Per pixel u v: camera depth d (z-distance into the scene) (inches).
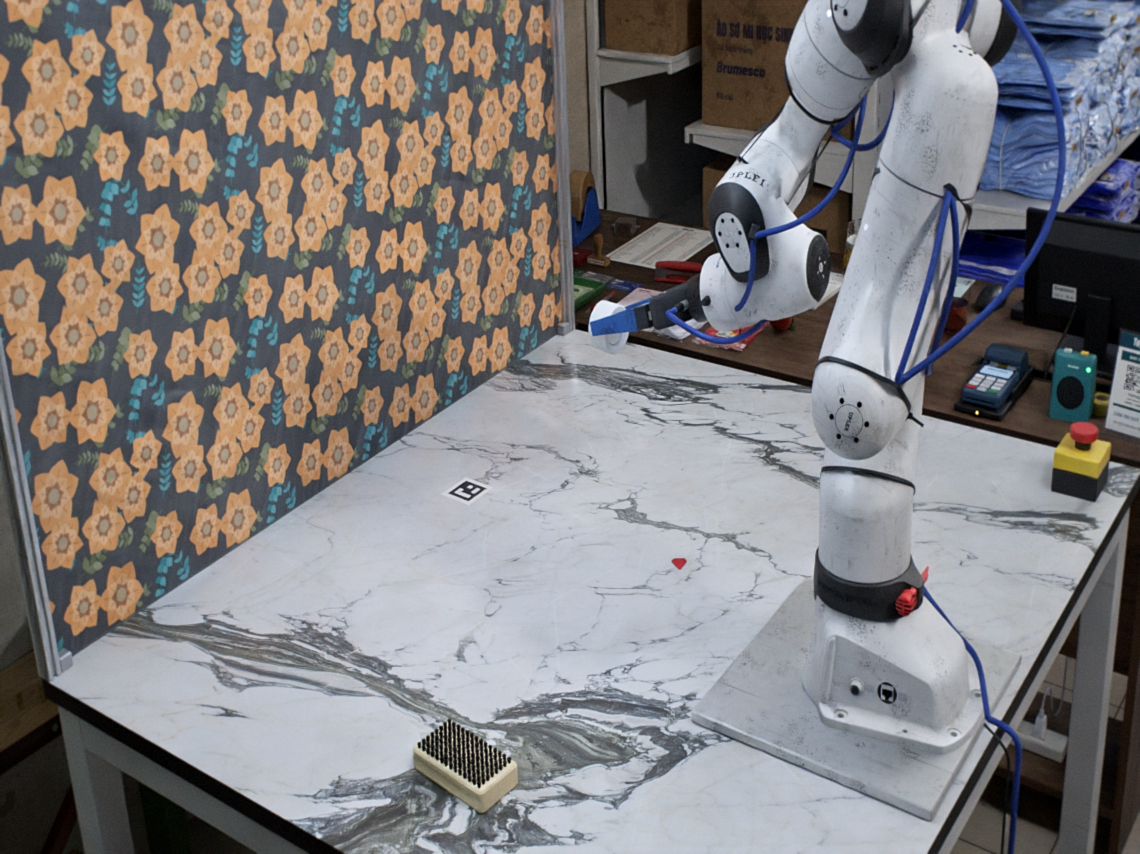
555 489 85.97
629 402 96.01
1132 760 109.15
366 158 86.17
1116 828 109.66
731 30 144.69
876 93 134.97
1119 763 107.90
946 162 55.25
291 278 82.41
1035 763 114.69
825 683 64.23
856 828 58.93
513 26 96.45
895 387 56.55
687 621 72.85
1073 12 137.37
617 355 103.03
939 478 84.33
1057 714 119.65
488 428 93.82
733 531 80.41
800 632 70.38
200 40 74.01
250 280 79.70
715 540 79.67
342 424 88.19
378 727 66.73
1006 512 80.44
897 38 55.26
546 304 105.24
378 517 84.25
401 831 60.41
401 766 64.15
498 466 89.02
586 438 91.69
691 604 74.20
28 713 92.52
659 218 170.27
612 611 74.07
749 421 92.43
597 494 85.11
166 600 77.60
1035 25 138.85
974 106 54.64
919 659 62.23
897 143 56.25
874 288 57.60
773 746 63.03
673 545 79.47
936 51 55.38
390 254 89.46
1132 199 156.29
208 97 75.06
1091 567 75.97
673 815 60.27
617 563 78.16
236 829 65.12
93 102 69.07
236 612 76.13
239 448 81.06
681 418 93.41
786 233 69.52
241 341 79.87
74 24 67.48
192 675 71.30
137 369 73.96
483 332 99.14
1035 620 71.10
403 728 66.55
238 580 78.98
